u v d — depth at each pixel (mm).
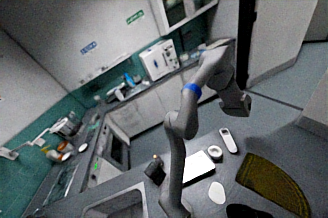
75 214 659
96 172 1027
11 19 1423
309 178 361
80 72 1915
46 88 1648
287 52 1628
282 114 1337
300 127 1166
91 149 1110
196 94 248
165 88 1748
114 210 712
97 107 2121
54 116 1539
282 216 333
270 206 356
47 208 799
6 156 931
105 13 1551
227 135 549
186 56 1706
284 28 1415
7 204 823
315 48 1838
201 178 498
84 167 950
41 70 1724
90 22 1575
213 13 1637
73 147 1301
